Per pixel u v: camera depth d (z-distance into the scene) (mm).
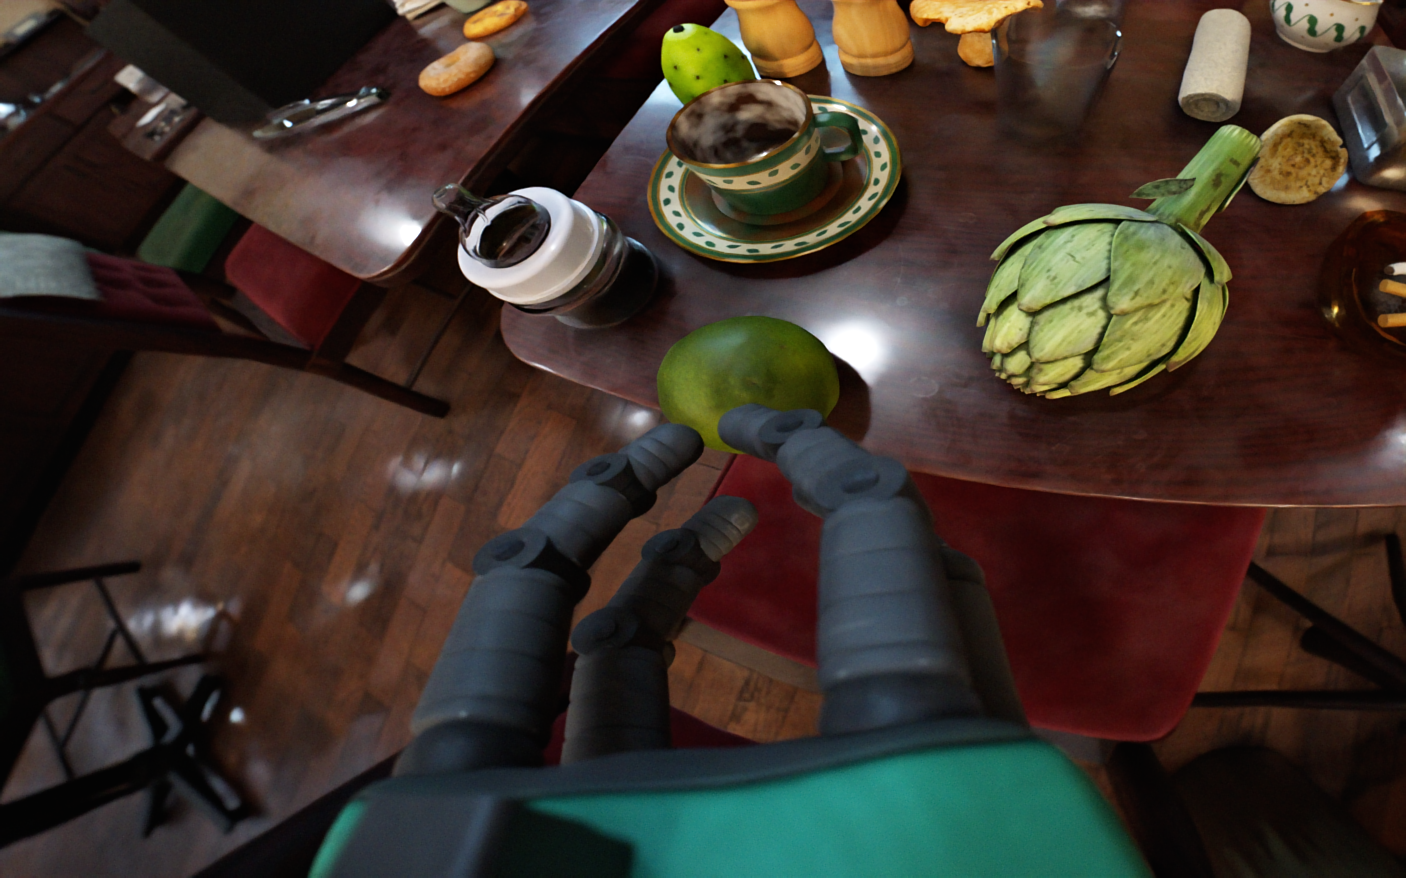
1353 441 167
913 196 292
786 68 366
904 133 324
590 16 499
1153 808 135
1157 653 242
